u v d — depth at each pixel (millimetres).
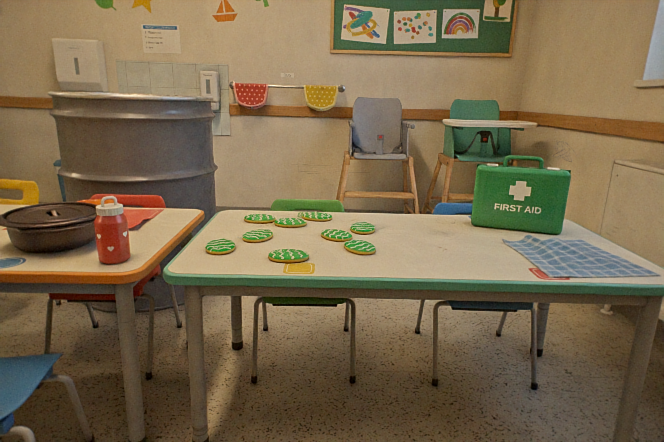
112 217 1043
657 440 1284
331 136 3169
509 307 1433
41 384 1066
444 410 1367
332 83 3077
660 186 1640
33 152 3185
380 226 1431
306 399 1397
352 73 3061
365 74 3064
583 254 1194
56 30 2983
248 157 3203
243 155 3199
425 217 1552
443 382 1499
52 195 3265
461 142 2992
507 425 1315
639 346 1122
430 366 1584
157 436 1239
